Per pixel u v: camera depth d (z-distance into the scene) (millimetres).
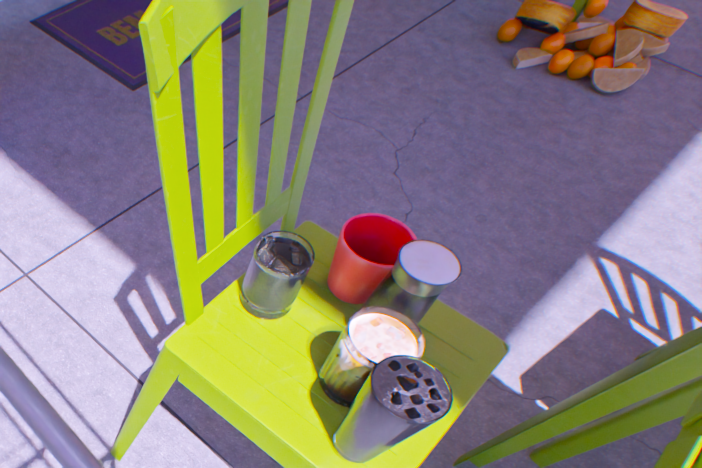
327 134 1686
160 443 1183
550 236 1481
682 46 1922
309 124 720
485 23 1991
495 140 1674
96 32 1946
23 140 1669
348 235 775
